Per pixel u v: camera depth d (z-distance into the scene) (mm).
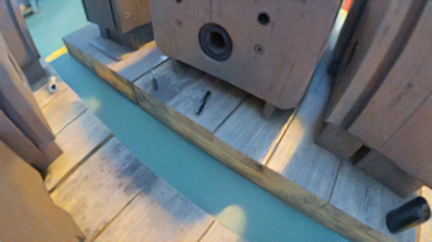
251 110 601
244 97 639
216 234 369
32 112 296
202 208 535
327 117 411
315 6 280
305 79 393
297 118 590
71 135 505
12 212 134
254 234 489
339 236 470
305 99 652
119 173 444
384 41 226
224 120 575
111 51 824
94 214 370
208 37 498
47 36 1380
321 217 475
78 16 1681
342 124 406
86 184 415
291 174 465
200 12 441
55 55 1101
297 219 515
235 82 532
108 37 895
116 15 632
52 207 258
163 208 398
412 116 253
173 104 603
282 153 505
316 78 746
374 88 304
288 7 313
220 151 582
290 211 532
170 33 555
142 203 401
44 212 215
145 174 449
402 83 240
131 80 678
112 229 355
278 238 480
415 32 178
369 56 260
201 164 629
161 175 595
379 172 422
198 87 660
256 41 408
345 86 354
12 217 127
